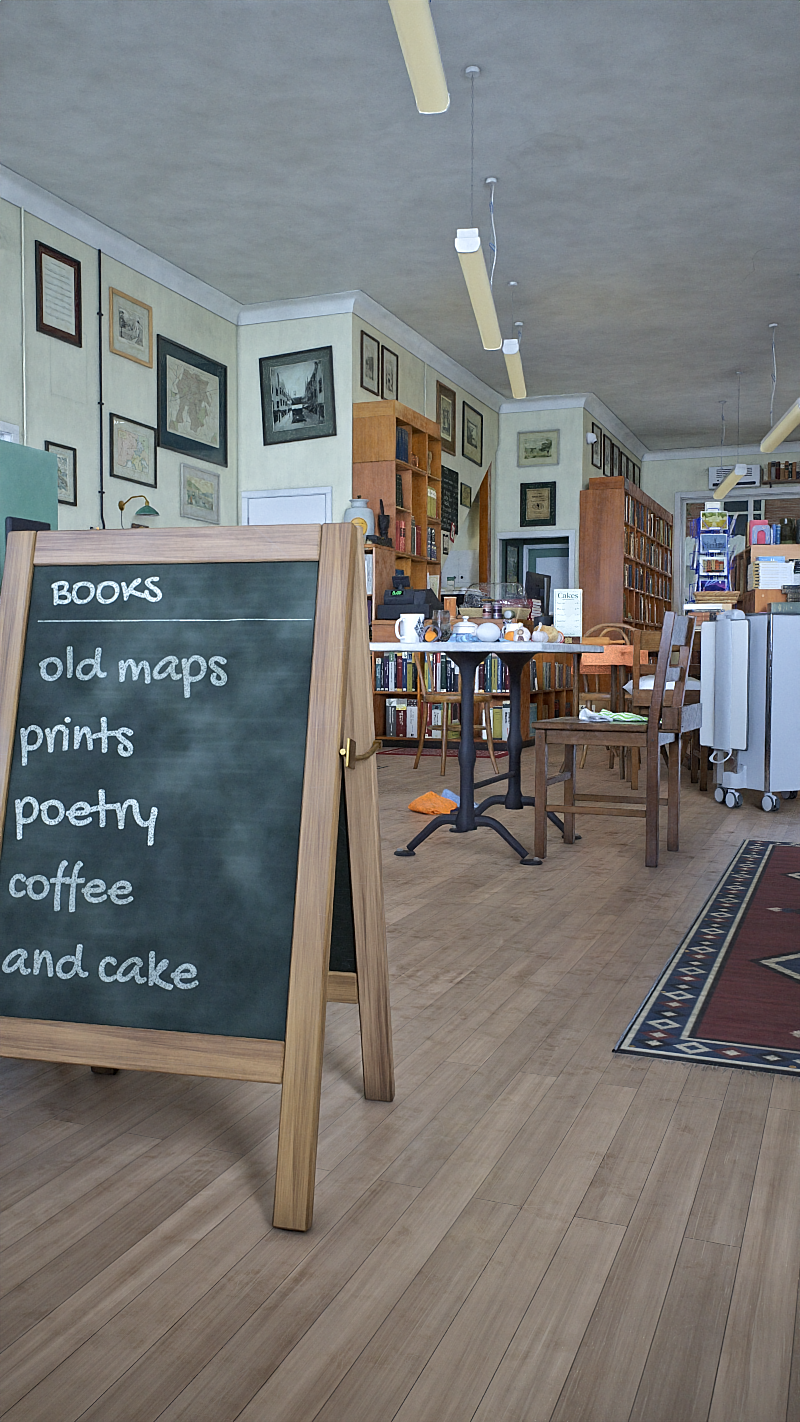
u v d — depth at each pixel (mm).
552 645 3649
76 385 7607
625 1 5041
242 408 9565
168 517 8655
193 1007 1415
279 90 5840
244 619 1494
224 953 1418
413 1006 2209
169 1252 1291
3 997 1477
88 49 5452
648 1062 1906
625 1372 1076
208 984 1416
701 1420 1009
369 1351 1108
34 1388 1050
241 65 5595
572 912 3035
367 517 8936
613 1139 1599
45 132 6315
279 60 5547
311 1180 1341
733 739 5112
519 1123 1653
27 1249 1297
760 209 7362
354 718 1573
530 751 8348
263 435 9479
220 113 6088
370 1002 1688
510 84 5772
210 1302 1191
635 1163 1523
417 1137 1604
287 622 1479
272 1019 1389
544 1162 1525
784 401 12819
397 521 9292
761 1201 1417
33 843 1507
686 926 2879
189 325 8870
